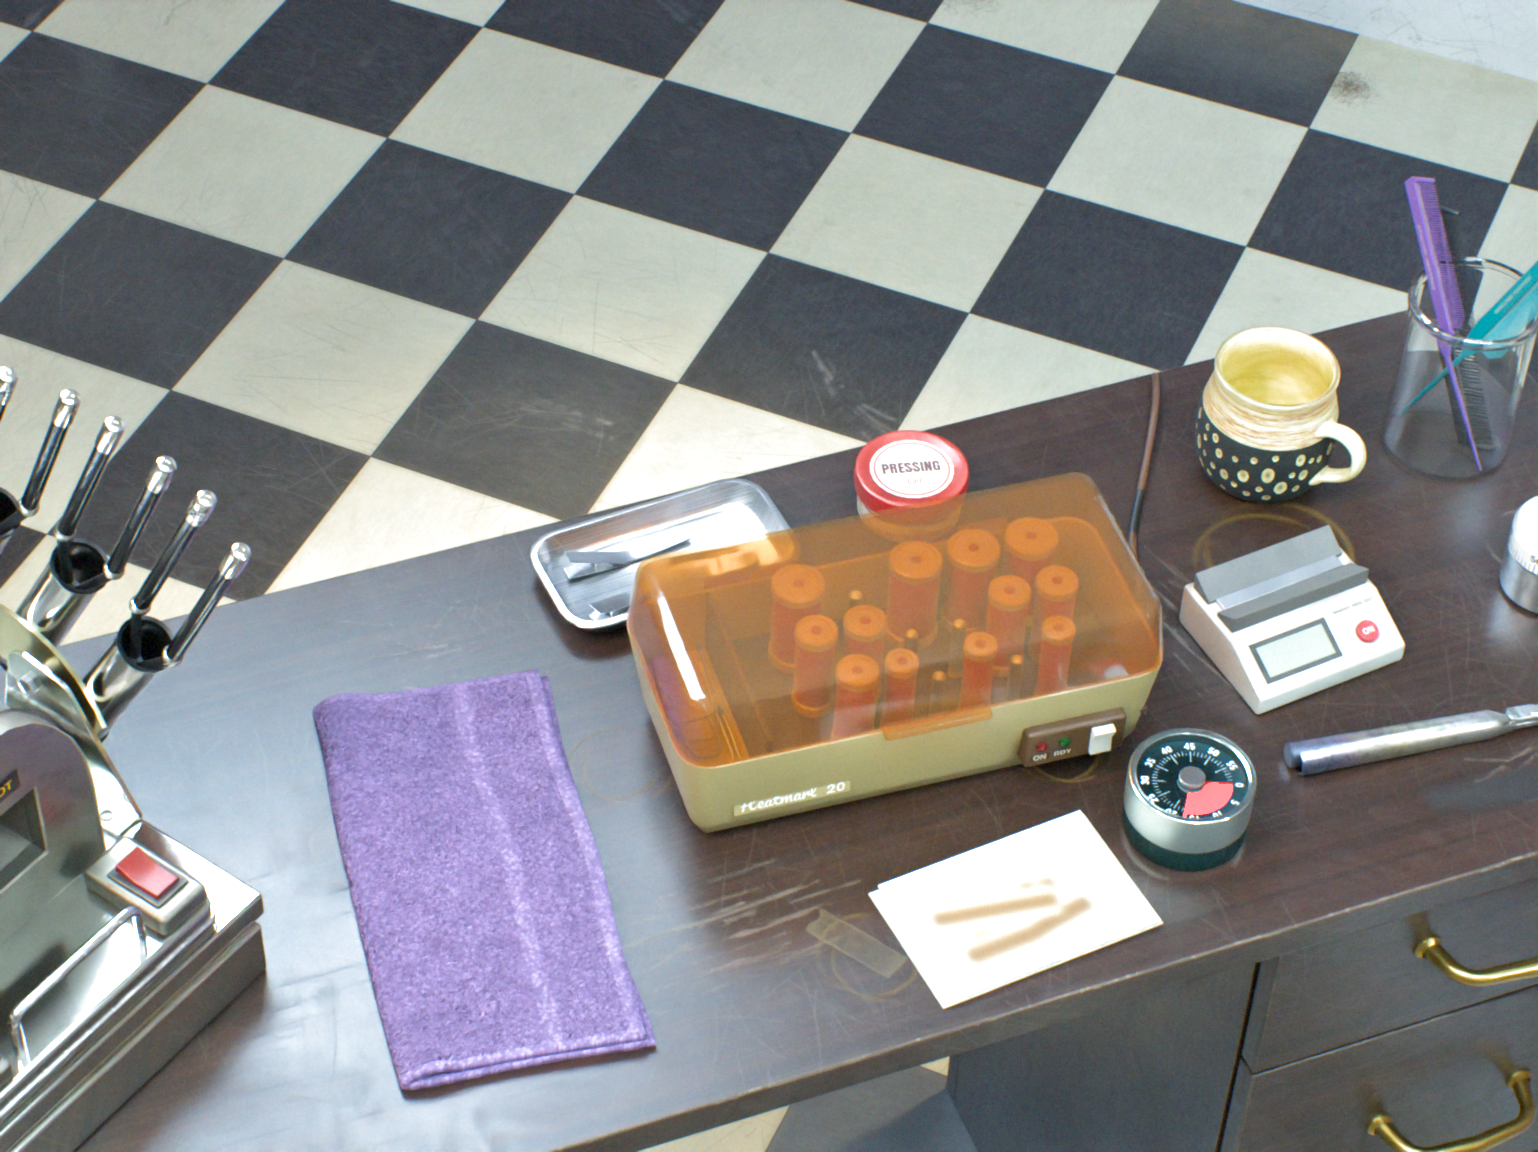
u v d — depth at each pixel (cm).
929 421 337.0
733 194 362.7
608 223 358.7
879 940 193.7
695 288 351.2
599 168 365.5
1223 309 350.6
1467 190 365.9
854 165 366.8
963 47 383.0
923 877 196.3
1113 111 374.9
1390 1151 226.4
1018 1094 259.2
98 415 335.0
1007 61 381.3
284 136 368.4
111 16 383.9
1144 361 344.3
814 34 384.2
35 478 180.3
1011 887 195.9
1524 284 212.2
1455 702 208.3
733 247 356.2
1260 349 220.1
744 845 198.7
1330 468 218.9
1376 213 362.7
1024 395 340.1
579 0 388.1
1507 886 207.8
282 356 342.1
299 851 197.6
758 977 191.6
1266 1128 217.8
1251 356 220.6
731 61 380.2
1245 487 218.4
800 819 200.2
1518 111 376.5
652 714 201.7
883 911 195.1
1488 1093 225.9
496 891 194.4
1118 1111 237.9
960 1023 189.5
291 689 207.0
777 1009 189.9
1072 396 228.1
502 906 193.6
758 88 376.6
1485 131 373.7
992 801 201.6
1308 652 207.8
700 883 196.5
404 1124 183.7
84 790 182.2
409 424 335.1
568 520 218.3
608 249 355.5
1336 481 217.6
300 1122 183.7
